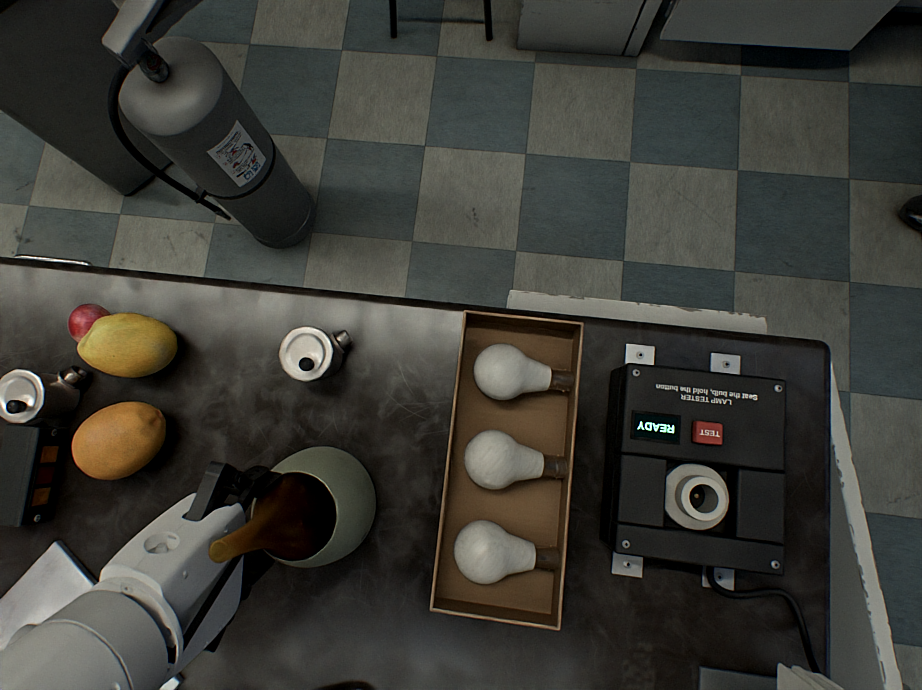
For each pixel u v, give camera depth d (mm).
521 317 546
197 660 549
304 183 1569
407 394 581
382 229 1528
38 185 1625
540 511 548
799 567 527
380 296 607
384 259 1513
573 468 557
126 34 834
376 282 1503
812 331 1402
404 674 534
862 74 1512
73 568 564
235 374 597
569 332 577
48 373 612
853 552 612
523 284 1474
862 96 1501
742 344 566
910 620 1274
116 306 621
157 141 988
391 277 1503
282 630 549
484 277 1485
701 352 568
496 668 529
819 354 560
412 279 1498
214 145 1027
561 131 1543
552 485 551
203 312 612
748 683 508
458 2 1636
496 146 1548
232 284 617
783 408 494
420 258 1506
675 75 1549
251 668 544
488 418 567
